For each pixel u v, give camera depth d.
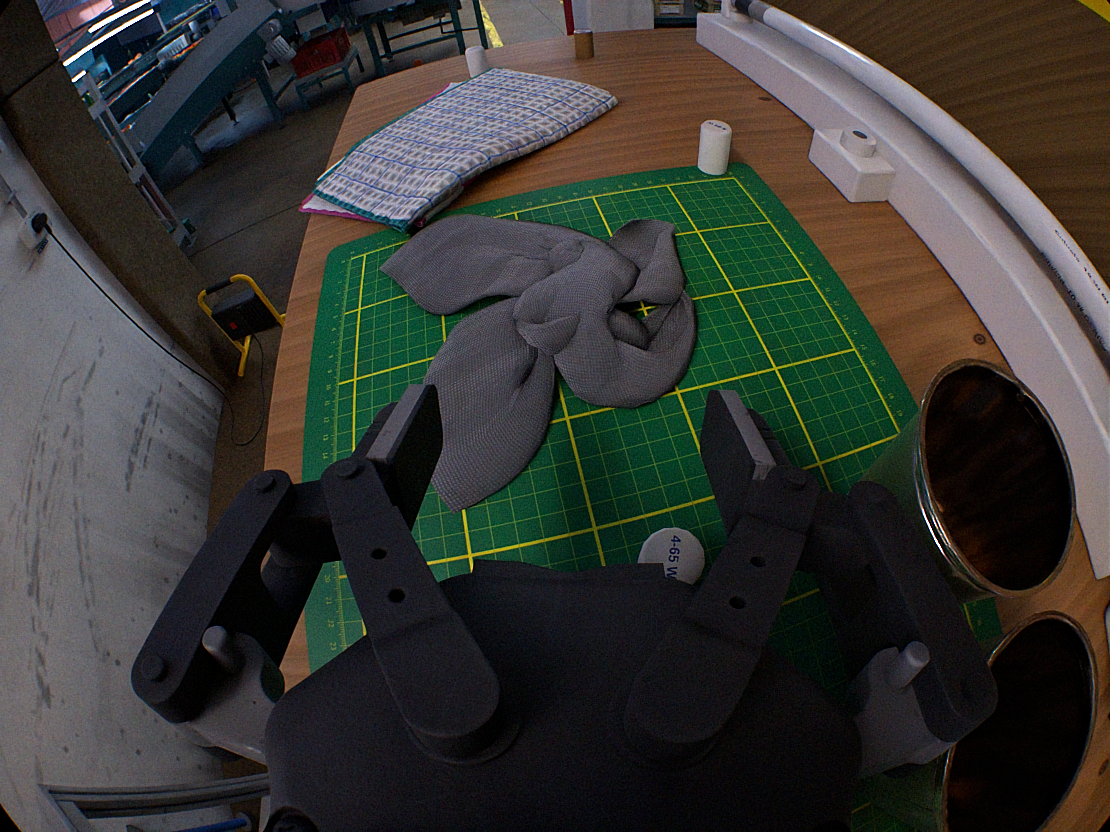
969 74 0.210
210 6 4.545
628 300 0.215
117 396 0.862
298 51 2.419
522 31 2.985
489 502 0.191
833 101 0.279
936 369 0.201
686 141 0.316
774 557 0.066
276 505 0.081
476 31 3.157
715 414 0.122
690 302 0.223
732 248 0.249
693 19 2.348
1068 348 0.147
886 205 0.269
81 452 0.700
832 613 0.084
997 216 0.199
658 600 0.067
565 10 0.949
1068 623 0.065
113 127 1.212
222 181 2.356
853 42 0.328
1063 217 0.179
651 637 0.061
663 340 0.219
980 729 0.097
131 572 0.780
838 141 0.263
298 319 0.263
